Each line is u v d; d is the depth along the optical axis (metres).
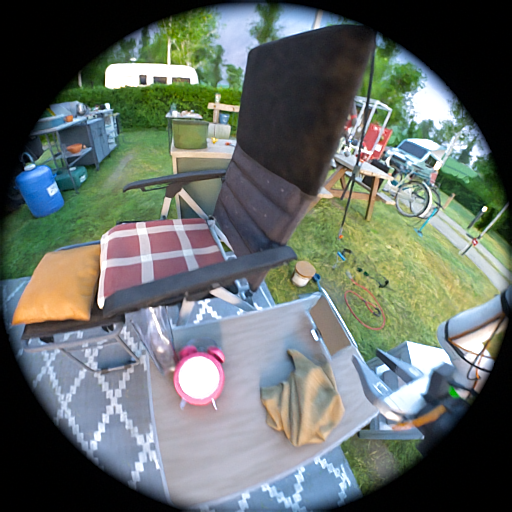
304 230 1.872
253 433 0.323
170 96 3.780
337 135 0.321
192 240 0.752
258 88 0.462
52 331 0.416
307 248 1.650
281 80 0.374
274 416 0.342
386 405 0.205
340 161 1.594
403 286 1.535
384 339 1.101
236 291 0.652
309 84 0.302
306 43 0.264
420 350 0.631
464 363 0.404
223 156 0.930
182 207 1.076
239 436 0.315
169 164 2.588
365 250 1.843
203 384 0.339
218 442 0.299
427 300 1.466
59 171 1.602
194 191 1.029
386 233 2.293
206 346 0.447
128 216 1.517
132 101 3.505
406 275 1.686
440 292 1.607
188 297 0.420
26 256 0.947
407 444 0.623
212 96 4.070
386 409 0.204
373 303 1.316
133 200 1.703
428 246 2.377
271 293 1.226
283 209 0.509
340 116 0.295
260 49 0.390
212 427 0.319
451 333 0.451
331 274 1.471
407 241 2.275
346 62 0.229
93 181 1.902
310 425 0.326
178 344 0.435
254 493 0.469
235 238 0.730
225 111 4.498
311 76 0.290
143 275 0.544
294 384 0.393
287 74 0.348
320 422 0.333
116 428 0.535
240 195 0.696
